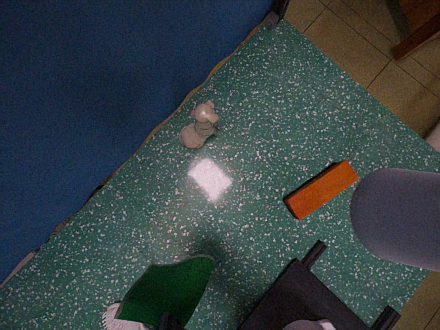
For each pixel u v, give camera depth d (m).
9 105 0.211
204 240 0.502
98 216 0.500
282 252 0.505
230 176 0.520
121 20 0.241
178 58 0.393
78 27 0.215
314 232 0.512
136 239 0.497
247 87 0.545
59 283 0.482
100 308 0.479
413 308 1.262
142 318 0.193
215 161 0.523
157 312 0.199
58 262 0.487
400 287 0.505
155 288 0.236
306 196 0.466
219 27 0.427
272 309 0.465
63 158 0.330
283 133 0.535
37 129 0.254
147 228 0.501
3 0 0.164
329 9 1.453
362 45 1.430
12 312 0.474
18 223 0.360
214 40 0.449
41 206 0.376
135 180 0.512
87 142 0.345
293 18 1.436
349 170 0.477
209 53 0.470
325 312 0.468
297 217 0.465
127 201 0.506
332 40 1.428
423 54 1.435
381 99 1.394
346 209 0.520
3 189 0.292
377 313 0.497
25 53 0.195
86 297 0.481
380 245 0.460
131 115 0.403
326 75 0.555
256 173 0.523
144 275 0.258
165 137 0.525
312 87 0.551
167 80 0.404
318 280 0.475
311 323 0.457
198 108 0.394
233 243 0.503
